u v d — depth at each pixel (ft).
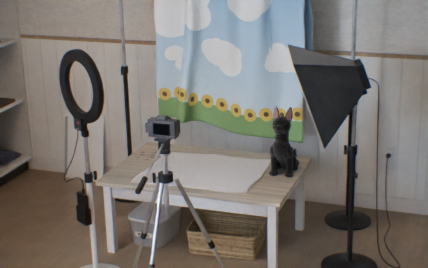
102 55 14.882
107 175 12.393
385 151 13.558
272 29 12.898
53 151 15.953
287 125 11.822
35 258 12.456
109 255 12.495
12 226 13.614
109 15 14.578
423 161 13.400
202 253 12.397
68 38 15.011
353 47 12.513
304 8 12.770
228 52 13.127
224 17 12.913
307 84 10.458
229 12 12.865
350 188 11.495
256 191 11.636
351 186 11.478
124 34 14.594
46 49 15.262
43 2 14.969
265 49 12.909
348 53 13.256
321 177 14.130
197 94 13.637
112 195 12.276
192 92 13.595
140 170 12.568
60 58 15.217
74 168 15.624
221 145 14.615
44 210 14.232
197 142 14.766
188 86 13.444
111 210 12.327
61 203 14.518
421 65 12.911
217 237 12.976
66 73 11.025
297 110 13.002
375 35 13.022
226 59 13.188
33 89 15.652
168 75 13.787
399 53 12.979
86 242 12.955
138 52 14.603
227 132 14.490
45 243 12.955
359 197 13.986
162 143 10.171
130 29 14.520
